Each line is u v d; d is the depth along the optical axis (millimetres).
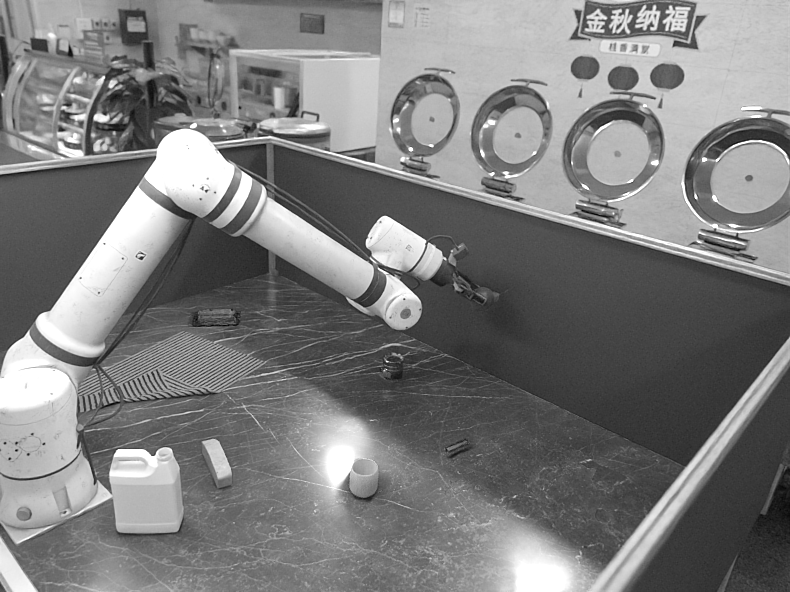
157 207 1366
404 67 4588
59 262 2009
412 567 1294
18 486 1298
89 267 1390
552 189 4062
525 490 1526
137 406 1745
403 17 4477
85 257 2066
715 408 1553
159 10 9526
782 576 1930
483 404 1856
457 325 2052
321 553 1313
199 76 9267
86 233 2043
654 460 1664
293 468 1549
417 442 1672
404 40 4525
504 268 1869
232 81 5168
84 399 1731
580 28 3677
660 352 1611
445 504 1466
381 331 2242
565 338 1789
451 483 1533
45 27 8522
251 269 2592
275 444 1629
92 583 1215
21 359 1398
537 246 1774
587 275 1693
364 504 1450
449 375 1994
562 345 1802
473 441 1691
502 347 1950
